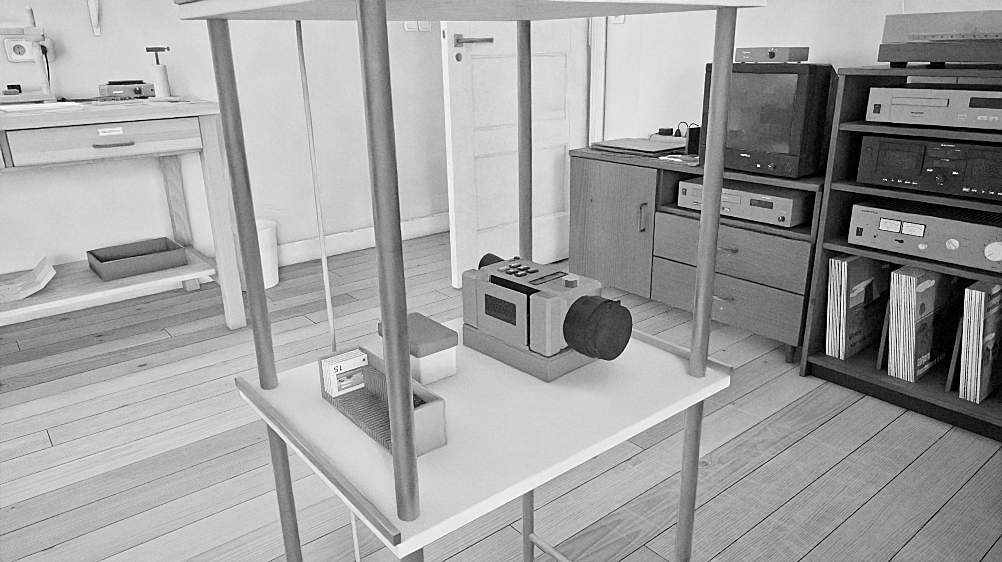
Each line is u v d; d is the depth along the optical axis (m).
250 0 0.594
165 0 2.890
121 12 2.803
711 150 0.801
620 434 0.775
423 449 0.735
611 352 0.868
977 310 1.847
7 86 2.429
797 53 2.094
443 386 0.885
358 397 0.837
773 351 2.416
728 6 0.724
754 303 2.309
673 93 2.920
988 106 1.687
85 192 2.877
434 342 0.876
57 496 1.710
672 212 2.515
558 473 0.722
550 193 3.311
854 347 2.202
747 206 2.277
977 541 1.489
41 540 1.556
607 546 1.499
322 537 1.546
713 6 0.717
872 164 1.928
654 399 0.841
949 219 1.810
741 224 2.304
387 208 0.539
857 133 2.050
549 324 0.860
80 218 2.888
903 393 1.994
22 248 2.786
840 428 1.931
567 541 1.516
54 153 2.188
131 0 2.814
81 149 2.232
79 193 2.864
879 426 1.937
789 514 1.587
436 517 0.639
